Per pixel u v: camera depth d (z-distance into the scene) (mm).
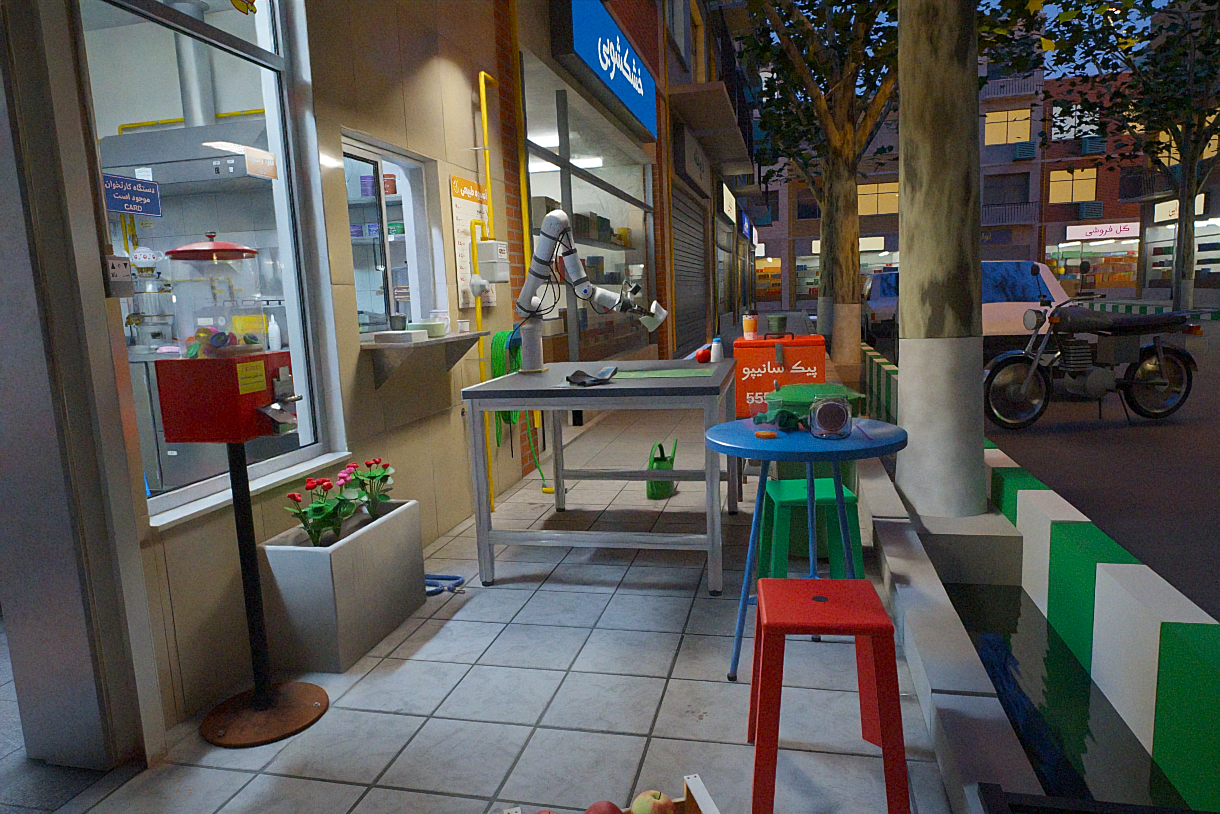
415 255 3866
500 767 1892
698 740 1973
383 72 3269
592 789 1793
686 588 2977
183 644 2177
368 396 3132
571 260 3363
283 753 1995
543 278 3426
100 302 1824
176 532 2156
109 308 1951
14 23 1716
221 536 2325
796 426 2207
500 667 2407
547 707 2164
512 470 4721
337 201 2931
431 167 3776
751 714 1929
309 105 2800
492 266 4056
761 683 1646
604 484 4665
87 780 1912
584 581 3097
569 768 1878
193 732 2115
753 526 2204
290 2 2756
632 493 4430
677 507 4105
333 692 2295
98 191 1910
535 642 2569
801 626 1622
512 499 4415
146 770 1946
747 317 4107
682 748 1939
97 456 1908
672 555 3356
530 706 2168
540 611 2822
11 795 1865
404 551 2789
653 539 2907
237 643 2388
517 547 3558
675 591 2953
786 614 1670
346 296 2985
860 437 2056
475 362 4186
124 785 1888
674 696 2188
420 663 2455
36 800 1841
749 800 1729
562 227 3302
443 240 3820
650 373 3272
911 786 1757
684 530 3700
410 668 2424
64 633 1909
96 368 1812
